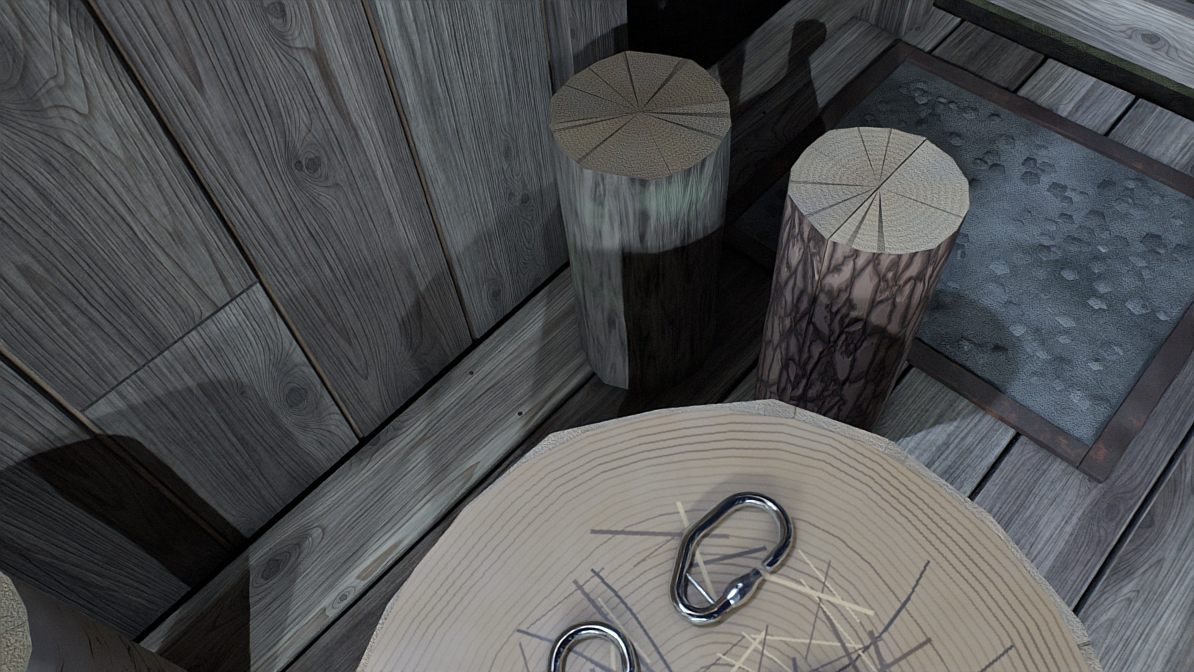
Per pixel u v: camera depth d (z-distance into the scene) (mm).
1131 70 1380
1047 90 1349
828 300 799
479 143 942
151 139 656
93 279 684
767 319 927
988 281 1160
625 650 534
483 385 1123
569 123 831
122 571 897
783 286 852
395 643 557
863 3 1317
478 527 596
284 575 1002
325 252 860
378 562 1004
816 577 564
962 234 1199
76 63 585
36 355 684
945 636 539
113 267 692
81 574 856
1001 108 1330
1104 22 1219
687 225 859
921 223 741
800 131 1333
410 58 803
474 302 1105
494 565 581
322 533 1027
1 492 733
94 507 820
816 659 536
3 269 626
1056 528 979
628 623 555
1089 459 1009
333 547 1017
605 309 974
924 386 1085
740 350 1129
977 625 542
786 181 1276
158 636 973
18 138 584
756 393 1053
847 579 562
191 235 730
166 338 770
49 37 564
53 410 726
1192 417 1041
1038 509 992
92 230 661
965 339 1109
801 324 851
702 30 1497
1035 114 1309
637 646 547
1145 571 947
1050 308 1132
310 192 803
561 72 977
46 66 572
